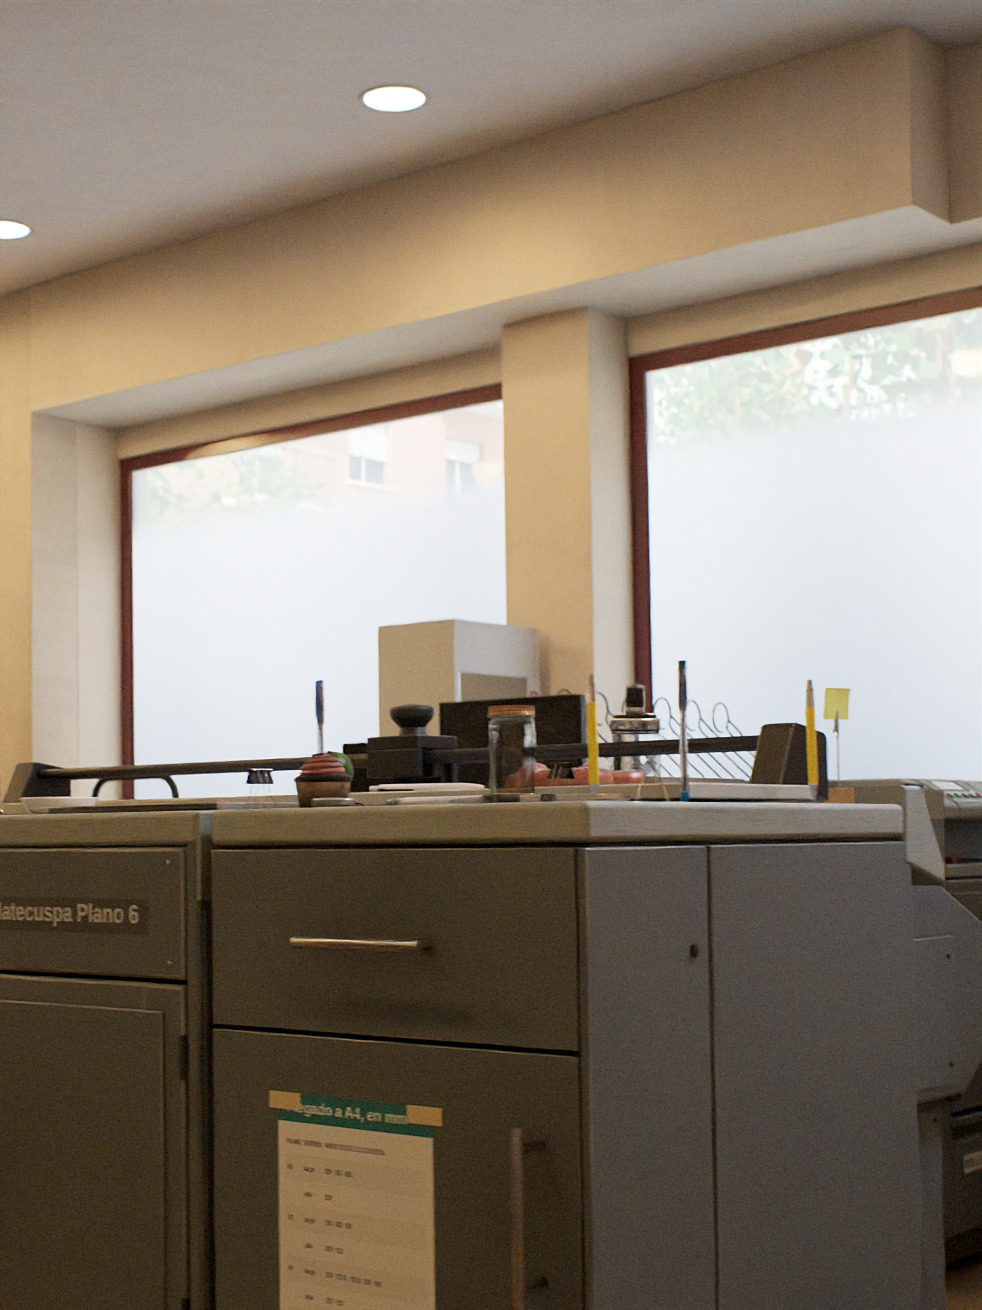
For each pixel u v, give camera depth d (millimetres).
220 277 7409
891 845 2328
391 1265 1994
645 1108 1911
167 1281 2210
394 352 7199
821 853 2198
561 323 6669
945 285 6005
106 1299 2270
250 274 7305
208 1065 2192
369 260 6918
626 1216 1879
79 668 8272
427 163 6709
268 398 7890
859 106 5688
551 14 5502
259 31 5595
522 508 6756
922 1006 2879
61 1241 2325
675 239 6087
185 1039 2202
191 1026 2195
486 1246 1916
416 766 2630
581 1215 1845
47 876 2365
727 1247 2015
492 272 6556
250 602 7975
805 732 2288
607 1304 1850
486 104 6174
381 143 6510
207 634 8134
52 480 8202
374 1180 2012
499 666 6456
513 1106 1899
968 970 3009
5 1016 2405
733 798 2156
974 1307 4215
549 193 6410
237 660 8014
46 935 2363
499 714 2189
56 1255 2330
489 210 6572
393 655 6443
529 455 6742
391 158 6655
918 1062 2862
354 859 2042
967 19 5568
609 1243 1856
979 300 5948
